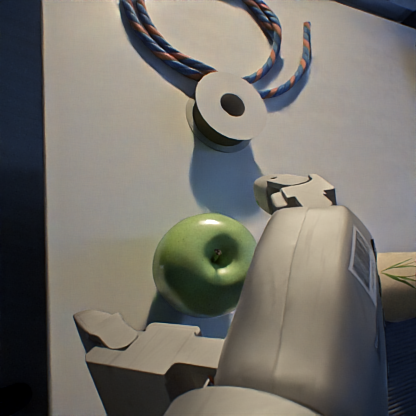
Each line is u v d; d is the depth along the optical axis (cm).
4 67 121.3
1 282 99.9
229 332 9.6
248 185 35.5
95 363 11.7
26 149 115.2
